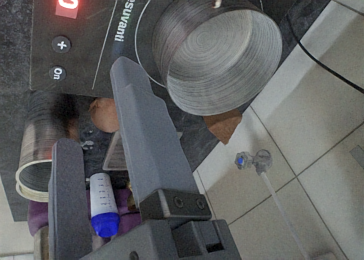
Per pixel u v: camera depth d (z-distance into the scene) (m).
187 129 0.588
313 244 0.396
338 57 0.380
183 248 0.077
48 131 0.309
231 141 0.634
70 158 0.175
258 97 0.557
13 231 1.093
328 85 0.397
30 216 0.573
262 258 0.498
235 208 0.598
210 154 0.713
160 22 0.269
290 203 0.453
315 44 0.421
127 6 0.257
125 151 0.101
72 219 0.143
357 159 0.341
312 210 0.407
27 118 0.336
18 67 0.332
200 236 0.076
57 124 0.324
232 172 0.621
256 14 0.279
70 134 0.332
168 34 0.248
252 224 0.539
